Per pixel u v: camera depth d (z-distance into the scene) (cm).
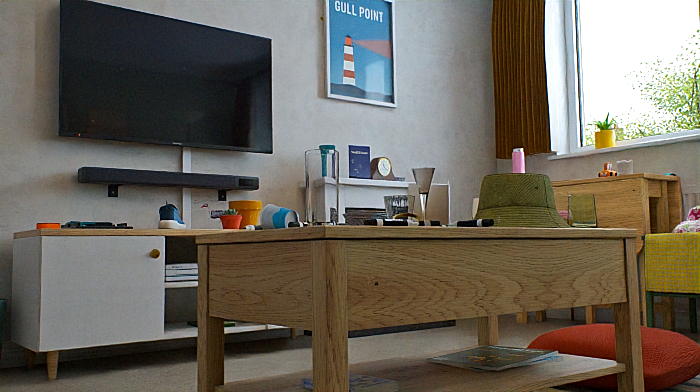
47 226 238.5
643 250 310.7
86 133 270.2
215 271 145.9
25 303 234.3
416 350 273.9
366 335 322.3
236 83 313.0
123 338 234.0
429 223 147.6
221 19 319.4
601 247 162.5
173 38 295.8
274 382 150.2
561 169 393.8
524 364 166.4
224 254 142.8
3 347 252.4
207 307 147.8
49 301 220.5
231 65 312.1
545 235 148.1
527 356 171.0
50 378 224.6
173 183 288.4
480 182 421.5
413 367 166.1
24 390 208.6
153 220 291.8
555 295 150.2
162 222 256.3
